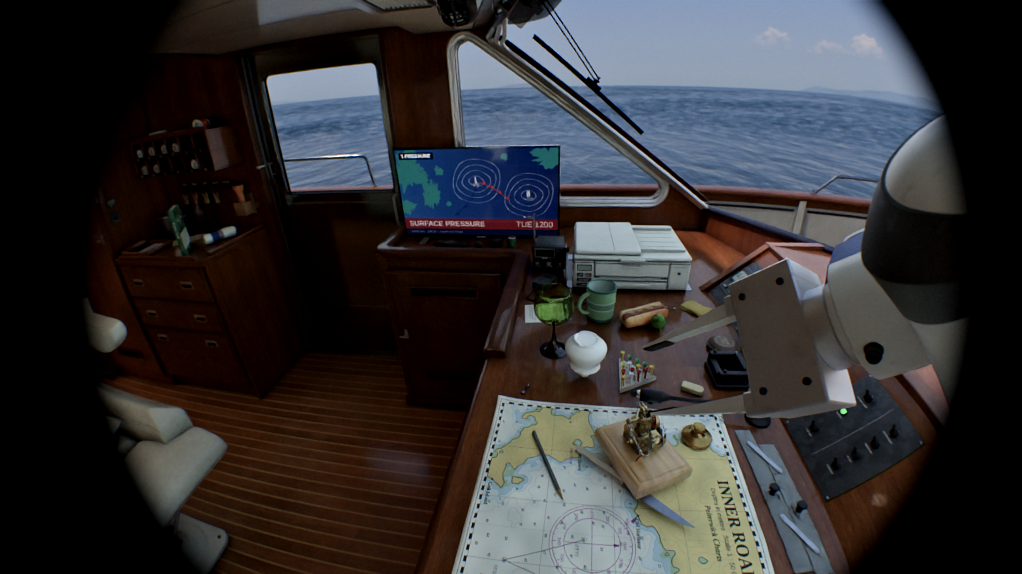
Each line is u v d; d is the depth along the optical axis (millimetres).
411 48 1673
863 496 564
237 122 1903
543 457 744
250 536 1386
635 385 914
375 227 2165
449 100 1756
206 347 1969
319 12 1300
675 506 642
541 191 1693
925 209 107
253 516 1471
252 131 1929
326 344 2612
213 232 1932
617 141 1731
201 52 1605
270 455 1770
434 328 1824
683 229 1888
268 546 1358
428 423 1975
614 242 1361
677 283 1308
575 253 1329
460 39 1632
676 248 1343
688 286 1357
